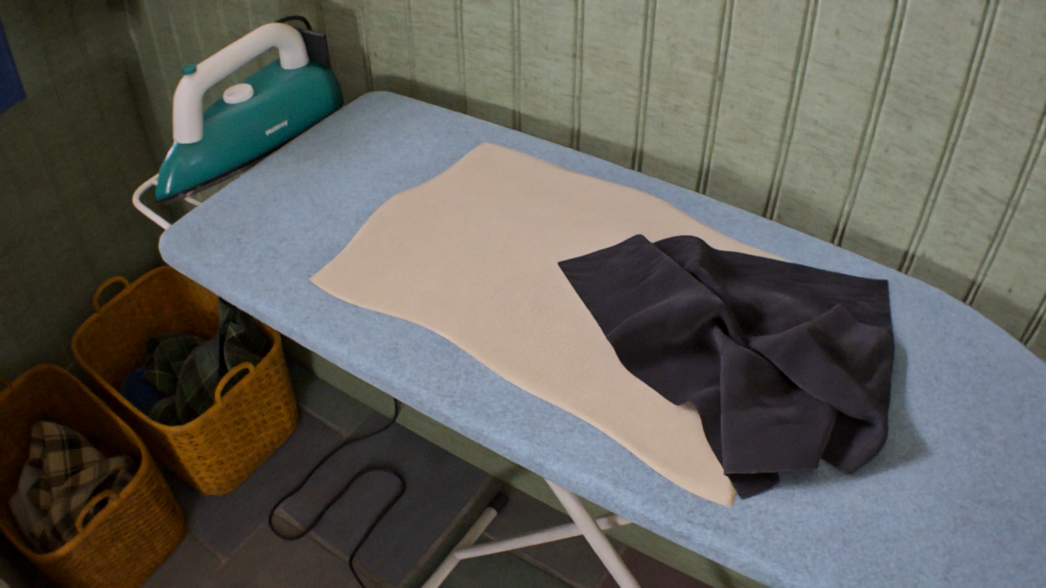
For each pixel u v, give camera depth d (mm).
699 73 763
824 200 767
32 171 1346
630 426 581
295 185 820
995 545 478
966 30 565
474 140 876
